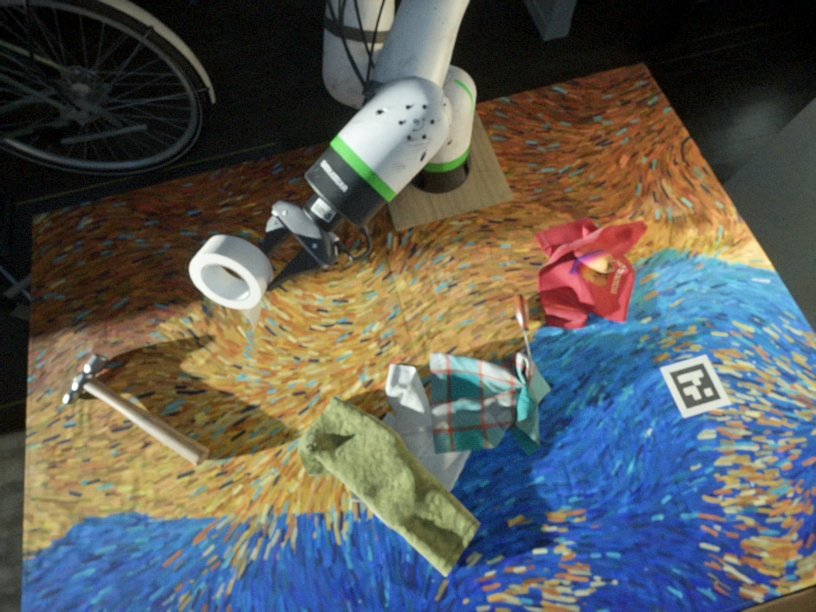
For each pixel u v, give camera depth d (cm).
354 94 83.6
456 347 87.1
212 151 193.8
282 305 91.4
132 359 88.4
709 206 96.3
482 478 78.6
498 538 75.3
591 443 80.1
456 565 74.1
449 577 73.5
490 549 74.7
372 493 76.4
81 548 76.8
